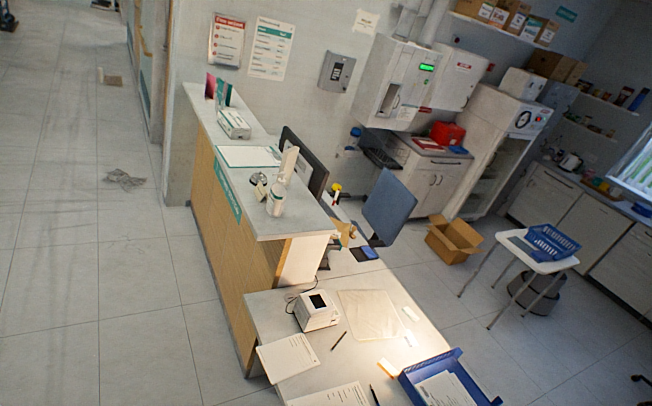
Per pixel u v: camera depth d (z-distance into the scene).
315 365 1.341
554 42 3.996
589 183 4.058
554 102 3.883
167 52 3.268
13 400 1.595
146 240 2.621
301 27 2.611
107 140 3.577
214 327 2.193
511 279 3.644
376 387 1.343
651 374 3.048
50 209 2.596
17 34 5.213
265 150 1.934
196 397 1.830
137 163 3.399
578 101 4.484
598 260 3.975
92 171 3.100
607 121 4.234
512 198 4.745
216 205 2.329
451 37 3.294
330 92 3.057
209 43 2.385
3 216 2.420
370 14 2.794
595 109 4.333
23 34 5.282
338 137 3.397
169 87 2.595
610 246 3.850
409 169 3.446
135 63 5.131
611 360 3.046
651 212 3.695
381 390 1.339
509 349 2.792
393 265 3.253
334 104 3.150
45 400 1.630
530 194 4.543
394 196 2.445
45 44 5.211
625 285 3.738
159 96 3.535
